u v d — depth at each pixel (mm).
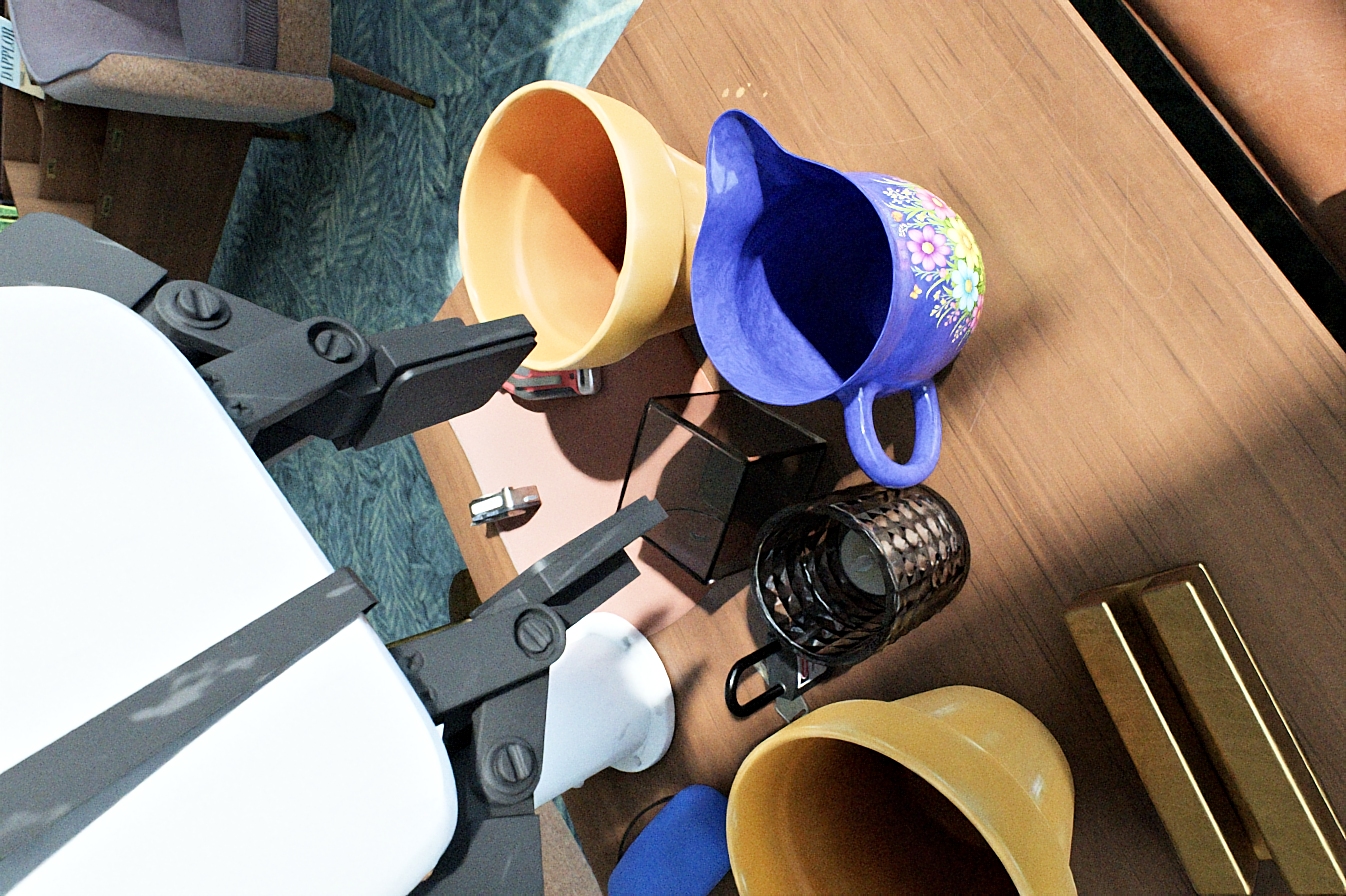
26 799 70
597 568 154
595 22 1508
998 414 361
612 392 542
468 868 112
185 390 106
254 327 132
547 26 1604
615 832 615
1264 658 304
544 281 448
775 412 449
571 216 453
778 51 414
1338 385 277
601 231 469
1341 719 290
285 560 103
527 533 638
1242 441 299
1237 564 306
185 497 98
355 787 94
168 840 79
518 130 398
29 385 93
